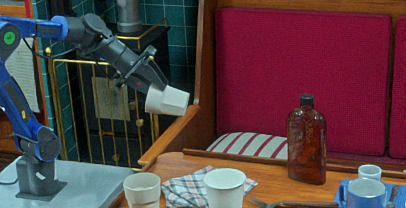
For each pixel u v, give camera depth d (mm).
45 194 1841
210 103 2718
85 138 2757
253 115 2691
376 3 2511
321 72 2566
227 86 2700
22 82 2806
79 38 1817
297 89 2608
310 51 2560
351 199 1622
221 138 2603
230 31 2638
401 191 1806
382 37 2483
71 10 2560
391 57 2563
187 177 1875
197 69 2603
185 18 2844
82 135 2735
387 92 2554
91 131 2603
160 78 1900
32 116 1764
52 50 2498
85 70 2501
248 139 2540
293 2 2599
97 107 2470
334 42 2528
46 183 1832
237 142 2526
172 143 2414
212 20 2664
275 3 2620
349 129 2596
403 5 2485
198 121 2619
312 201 1754
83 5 2662
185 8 2829
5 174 1962
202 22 2582
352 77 2542
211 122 2746
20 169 1836
